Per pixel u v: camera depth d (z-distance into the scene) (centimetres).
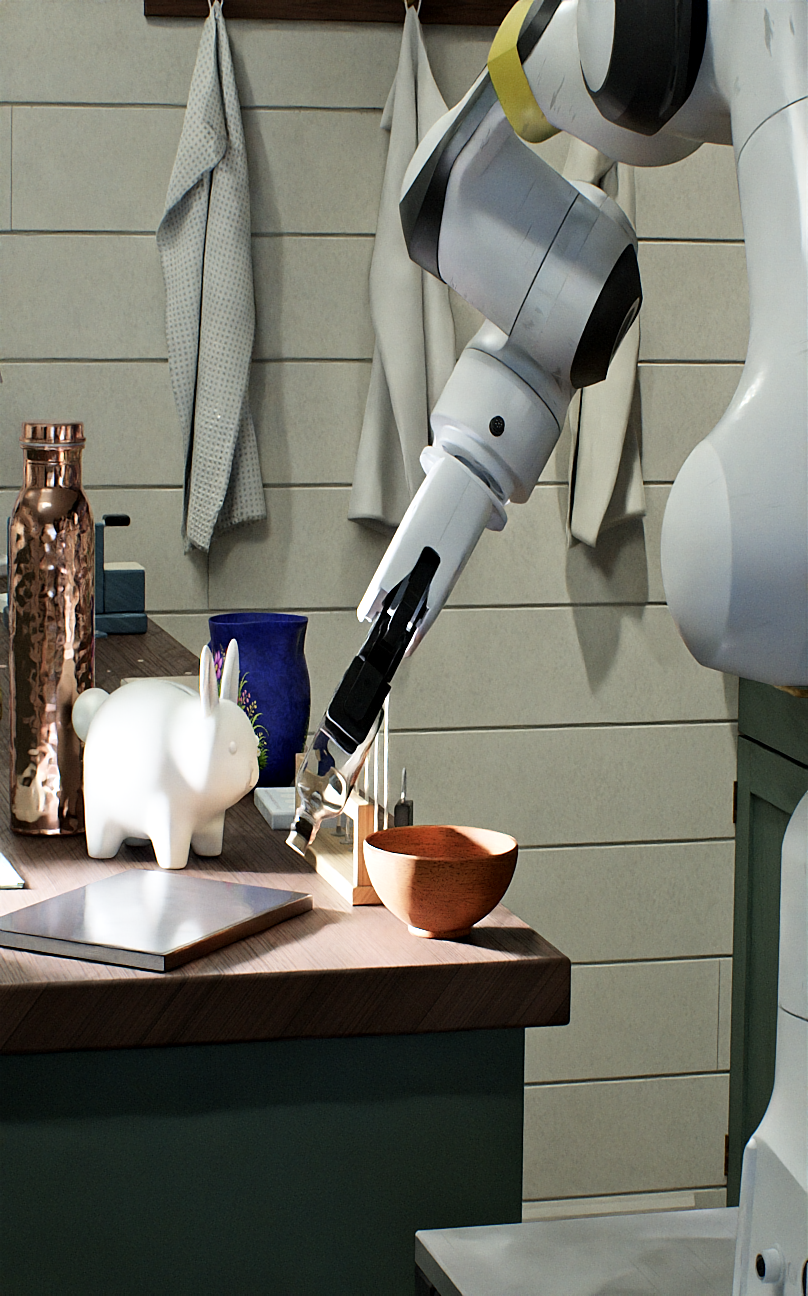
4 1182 230.7
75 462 275.1
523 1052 240.4
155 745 264.1
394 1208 238.8
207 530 464.8
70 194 463.0
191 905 246.9
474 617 485.3
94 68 462.2
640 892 496.6
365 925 247.3
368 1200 238.2
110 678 359.5
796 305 174.1
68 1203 232.1
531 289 227.7
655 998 498.9
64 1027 228.8
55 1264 232.3
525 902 491.7
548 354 229.7
